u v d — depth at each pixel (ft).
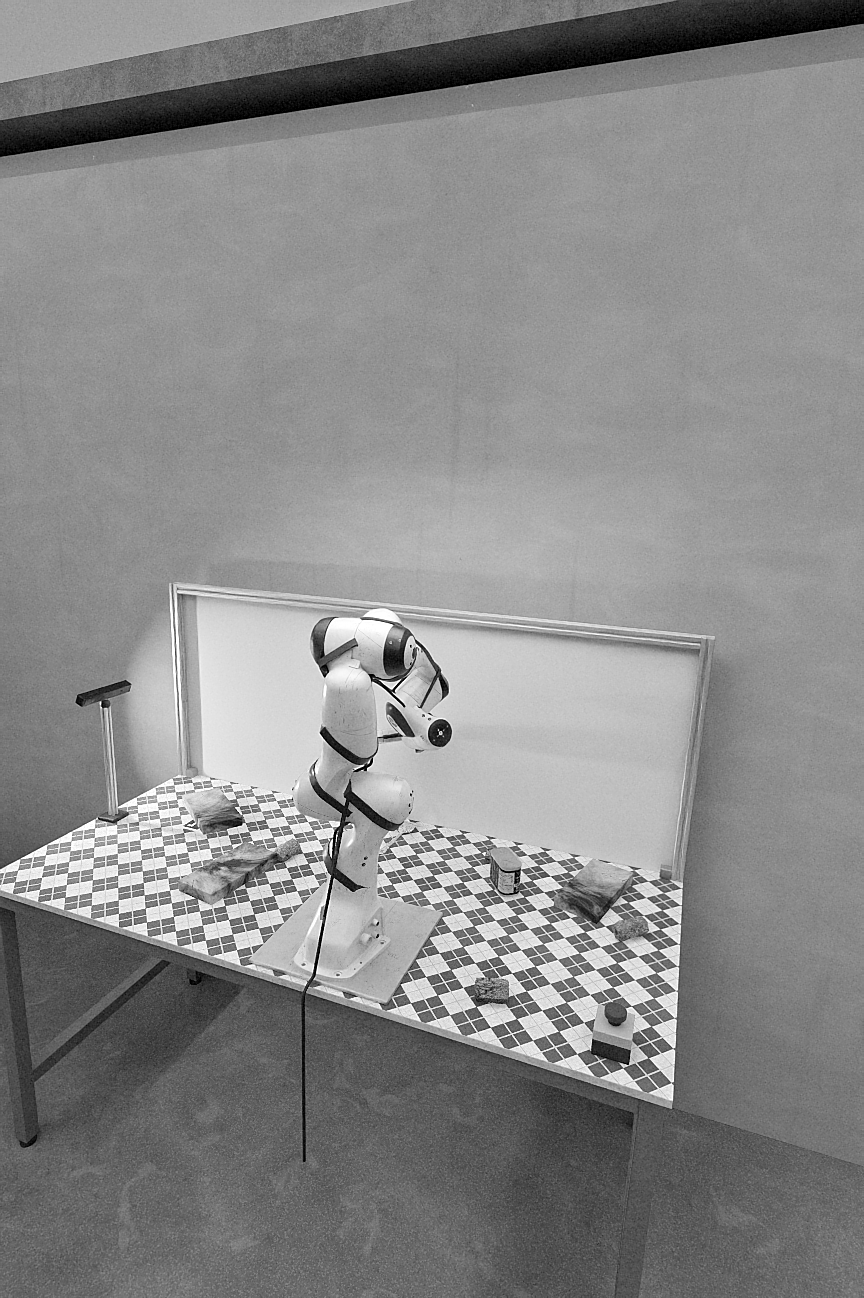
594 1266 5.407
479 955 4.946
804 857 5.938
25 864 5.867
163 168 6.627
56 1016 7.683
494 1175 6.094
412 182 5.892
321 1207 5.767
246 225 6.464
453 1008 4.433
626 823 6.149
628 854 6.200
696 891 6.315
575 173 5.467
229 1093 6.804
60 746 8.663
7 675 8.722
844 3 4.986
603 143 5.361
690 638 5.551
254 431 6.870
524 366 5.890
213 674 7.414
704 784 6.096
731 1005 6.423
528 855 6.331
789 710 5.740
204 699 7.525
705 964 6.427
